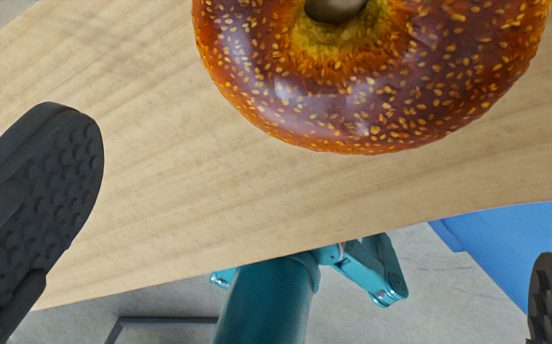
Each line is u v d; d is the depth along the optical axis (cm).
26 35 24.2
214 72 16.8
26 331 228.0
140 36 21.1
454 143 16.8
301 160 19.8
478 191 17.1
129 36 21.4
